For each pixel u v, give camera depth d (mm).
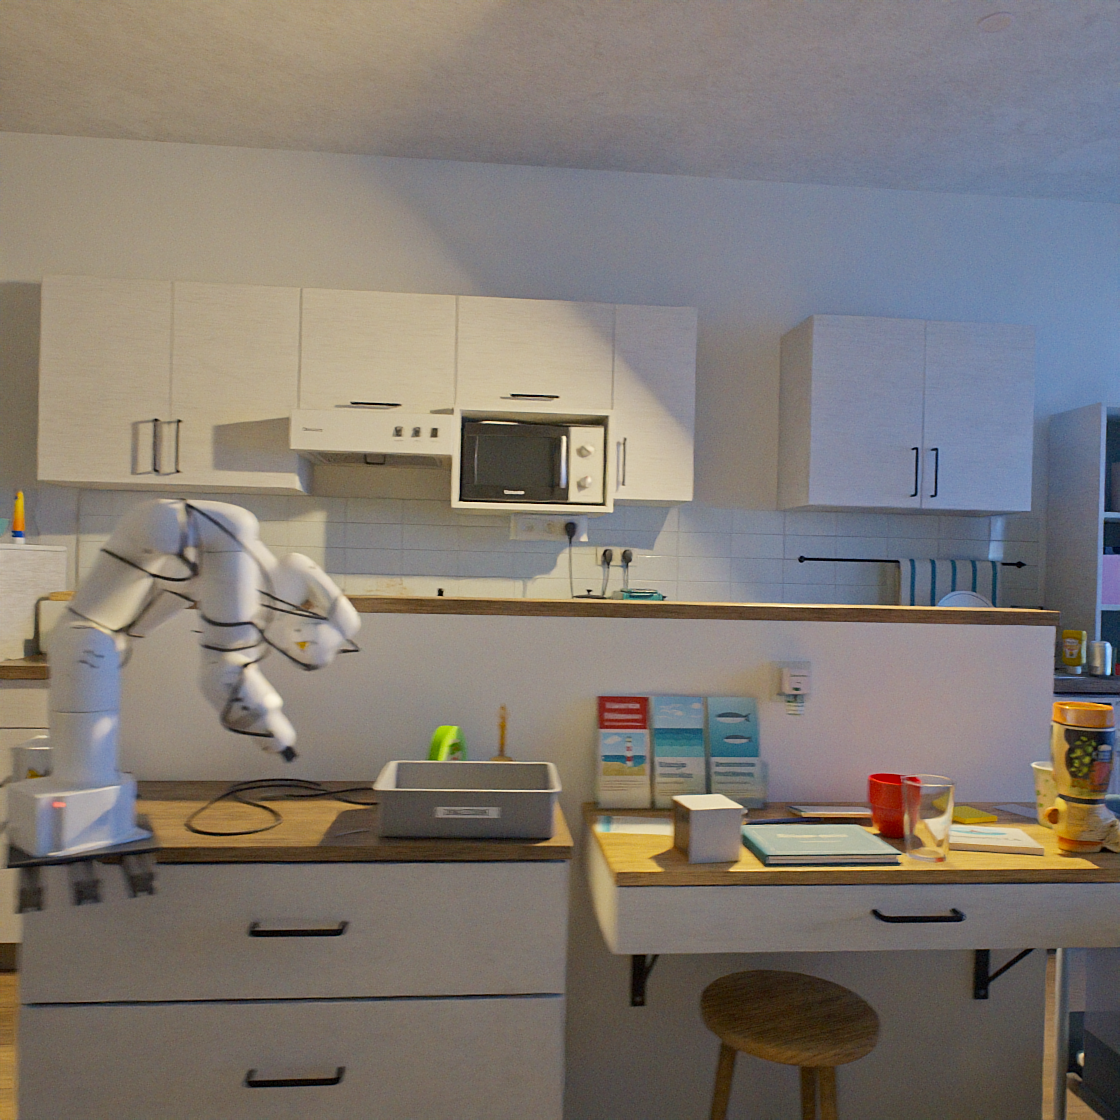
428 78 2790
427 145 3236
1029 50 2566
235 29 2557
